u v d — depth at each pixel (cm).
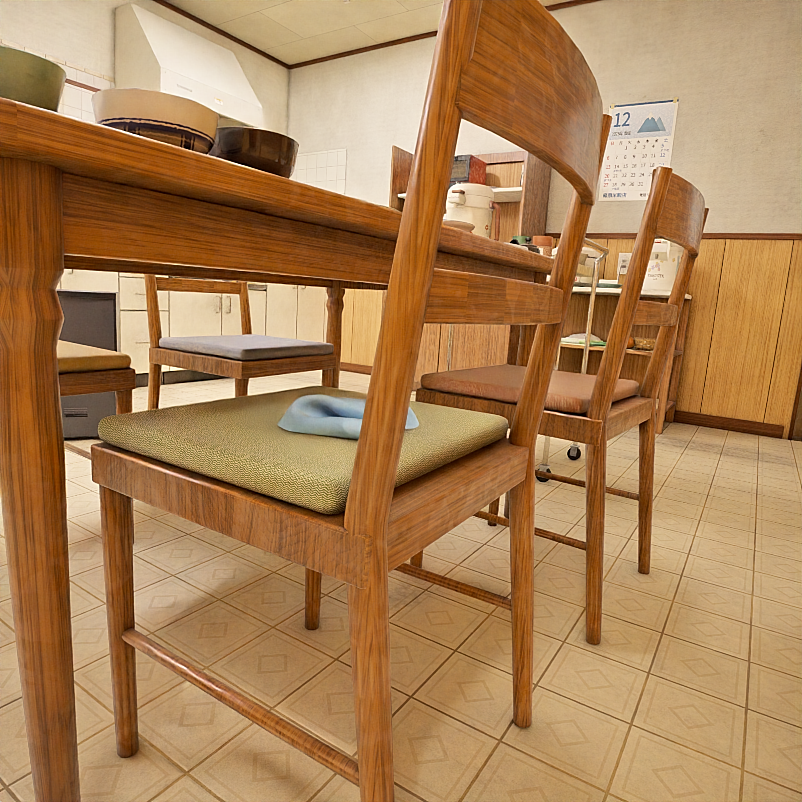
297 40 408.5
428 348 363.5
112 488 63.1
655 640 105.3
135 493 60.7
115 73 339.4
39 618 51.5
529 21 41.5
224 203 62.6
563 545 146.3
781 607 119.7
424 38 387.7
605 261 339.3
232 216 64.8
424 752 75.7
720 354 310.8
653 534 156.9
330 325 190.1
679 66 305.0
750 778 73.5
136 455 61.5
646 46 312.8
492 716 83.3
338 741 76.7
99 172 48.3
